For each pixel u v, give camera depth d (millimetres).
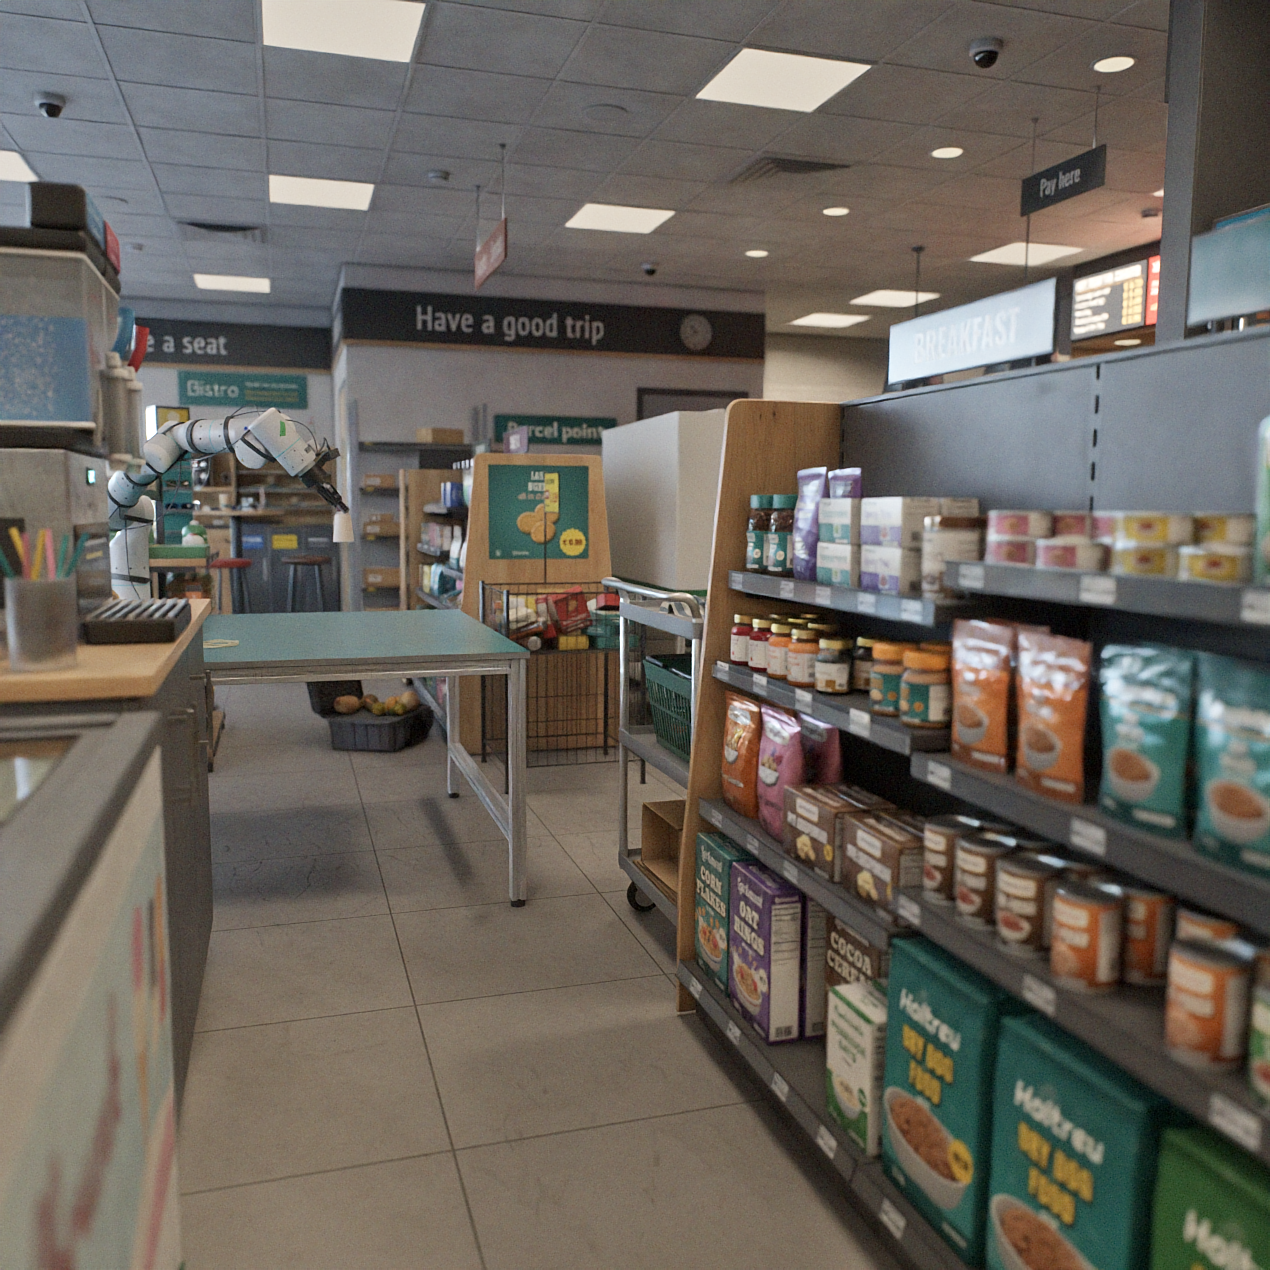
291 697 6572
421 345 8543
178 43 4392
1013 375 1855
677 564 5021
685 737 2740
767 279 8870
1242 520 1301
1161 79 4684
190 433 3500
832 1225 1771
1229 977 1114
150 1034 1258
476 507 4938
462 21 4175
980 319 1987
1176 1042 1150
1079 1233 1252
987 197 6491
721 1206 1817
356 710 5392
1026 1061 1339
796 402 2409
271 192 6464
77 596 1791
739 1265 1676
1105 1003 1275
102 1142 936
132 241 7724
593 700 5197
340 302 8541
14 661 1524
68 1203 793
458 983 2658
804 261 8212
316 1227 1758
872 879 1755
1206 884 1120
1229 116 3373
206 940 2551
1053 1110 1289
